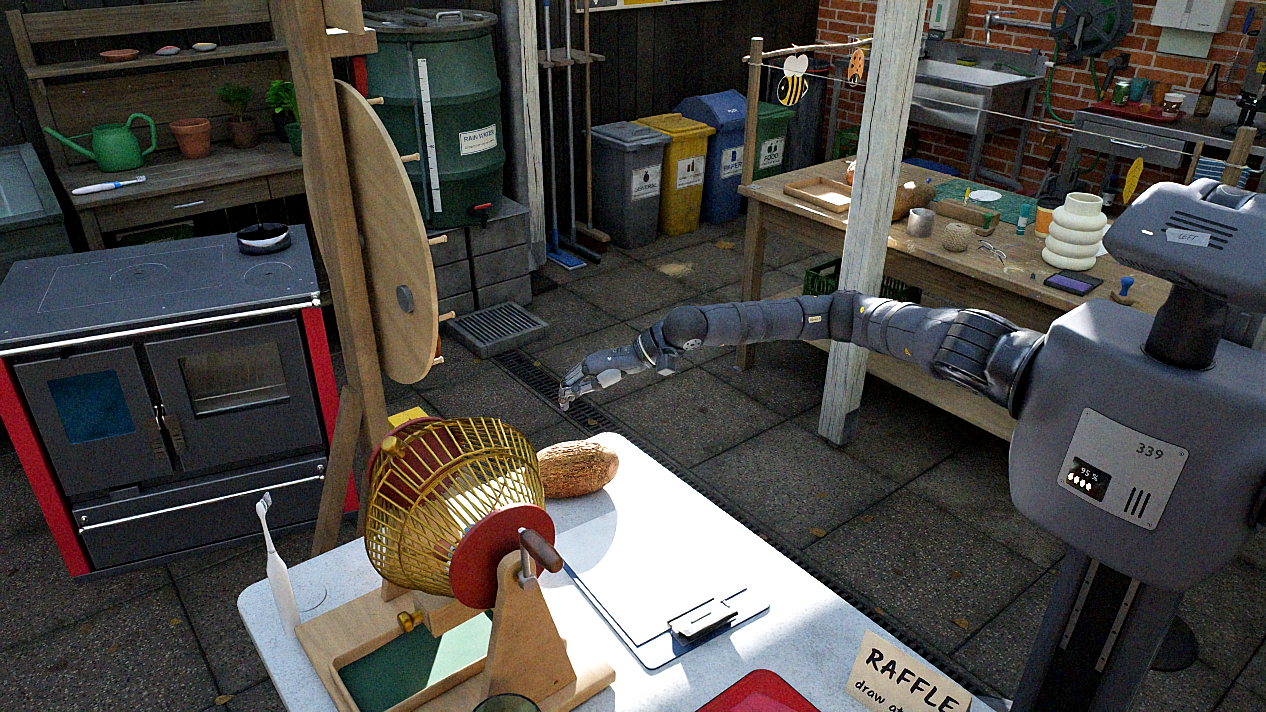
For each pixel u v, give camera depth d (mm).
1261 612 2236
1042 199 2573
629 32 4464
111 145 2905
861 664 1115
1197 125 3507
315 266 3662
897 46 2211
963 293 2495
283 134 3269
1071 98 4247
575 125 4482
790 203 2865
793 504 2637
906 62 2247
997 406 2645
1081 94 4202
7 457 2821
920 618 2222
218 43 3267
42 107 2896
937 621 2213
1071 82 4223
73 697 1978
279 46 3165
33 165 2768
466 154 3333
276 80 3259
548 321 3745
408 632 1179
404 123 3226
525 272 3813
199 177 2896
